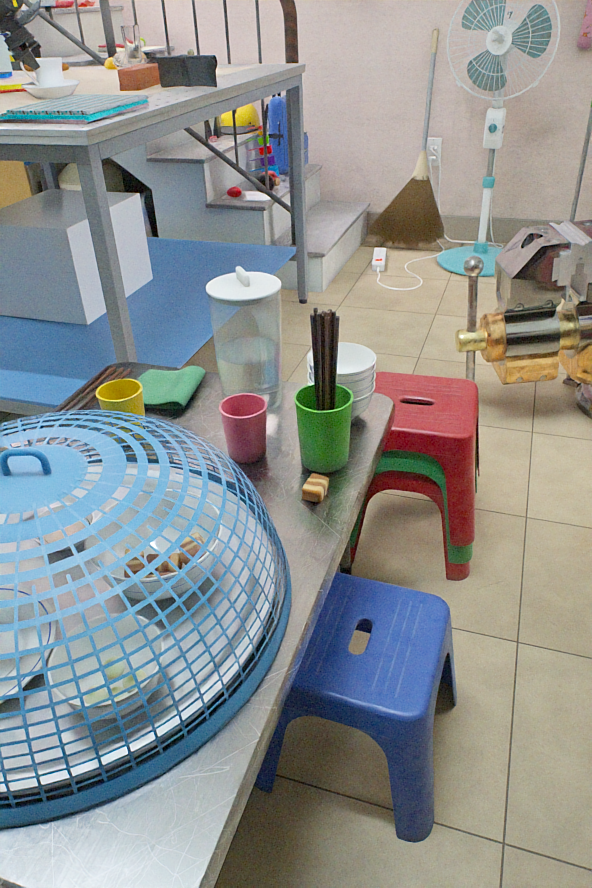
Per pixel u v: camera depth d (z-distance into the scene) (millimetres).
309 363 1128
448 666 1223
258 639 763
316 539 932
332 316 964
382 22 3091
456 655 1320
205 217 2944
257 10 2480
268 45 3294
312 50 3245
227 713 697
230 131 3248
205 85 1835
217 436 1161
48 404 1751
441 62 3102
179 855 594
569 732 1176
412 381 1514
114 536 680
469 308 1876
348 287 2996
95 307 2195
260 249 2758
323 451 1033
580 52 2918
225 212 2902
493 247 3305
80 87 1969
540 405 2094
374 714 941
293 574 877
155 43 3457
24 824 619
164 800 635
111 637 752
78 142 1318
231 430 1054
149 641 635
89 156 1338
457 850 1021
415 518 1668
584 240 1712
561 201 3255
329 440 1021
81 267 2095
